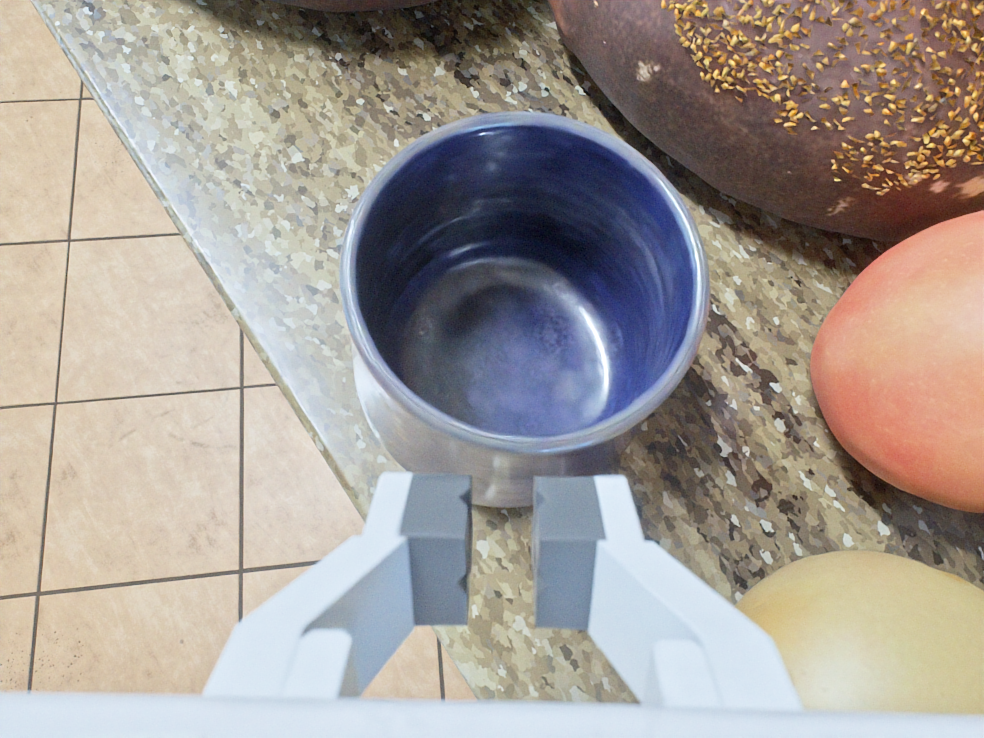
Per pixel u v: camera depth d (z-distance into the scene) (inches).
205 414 42.24
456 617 3.75
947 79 6.30
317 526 40.67
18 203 45.66
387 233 5.99
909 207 7.20
